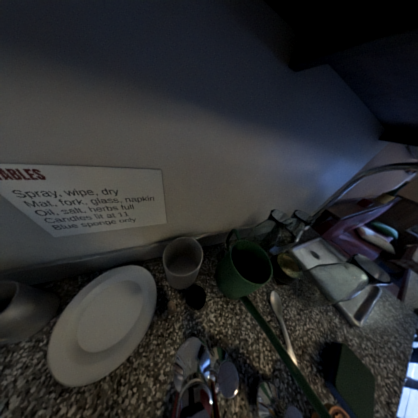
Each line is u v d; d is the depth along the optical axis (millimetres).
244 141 198
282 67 143
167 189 210
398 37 72
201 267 358
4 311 147
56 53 84
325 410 111
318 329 287
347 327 301
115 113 121
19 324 165
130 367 190
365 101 222
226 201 297
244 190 292
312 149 275
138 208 214
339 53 102
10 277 206
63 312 205
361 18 84
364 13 82
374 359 255
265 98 162
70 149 127
